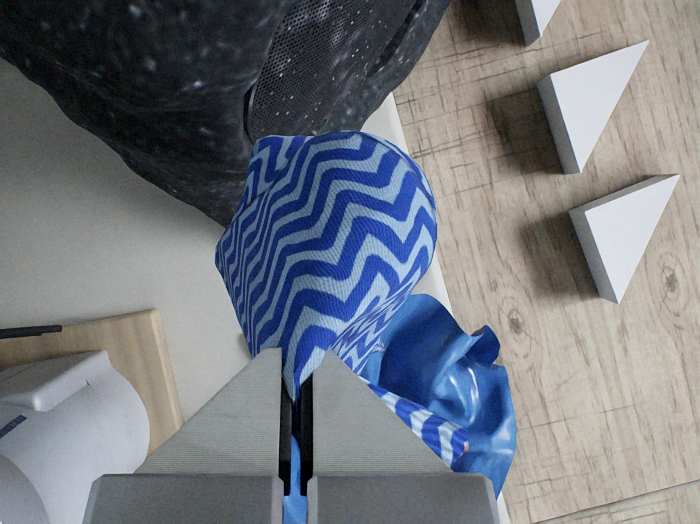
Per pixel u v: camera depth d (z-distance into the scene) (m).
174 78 0.222
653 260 0.436
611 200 0.404
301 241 0.155
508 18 0.423
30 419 0.327
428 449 0.120
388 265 0.148
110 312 0.444
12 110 0.432
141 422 0.422
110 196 0.437
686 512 0.452
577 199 0.433
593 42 0.423
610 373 0.444
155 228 0.438
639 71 0.425
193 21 0.213
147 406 0.434
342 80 0.330
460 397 0.422
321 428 0.122
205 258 0.440
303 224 0.158
